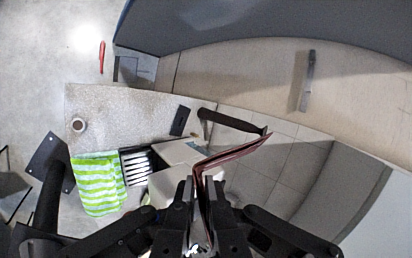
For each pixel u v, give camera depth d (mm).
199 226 800
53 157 531
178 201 66
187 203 69
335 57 265
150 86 1118
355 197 108
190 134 539
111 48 697
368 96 206
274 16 281
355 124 250
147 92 333
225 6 297
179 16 387
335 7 129
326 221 157
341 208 132
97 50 618
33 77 290
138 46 750
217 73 620
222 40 564
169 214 55
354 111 250
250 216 55
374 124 199
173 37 598
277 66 421
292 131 403
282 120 425
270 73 444
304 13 211
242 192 555
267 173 473
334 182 206
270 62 437
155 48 794
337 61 263
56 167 503
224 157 105
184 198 71
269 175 468
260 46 453
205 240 772
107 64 729
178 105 441
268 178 470
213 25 434
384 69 141
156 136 410
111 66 762
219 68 609
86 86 197
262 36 429
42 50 278
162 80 1012
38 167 415
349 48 219
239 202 567
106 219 308
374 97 190
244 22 367
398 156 127
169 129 445
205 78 678
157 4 302
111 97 256
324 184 260
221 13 341
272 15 280
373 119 201
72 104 181
